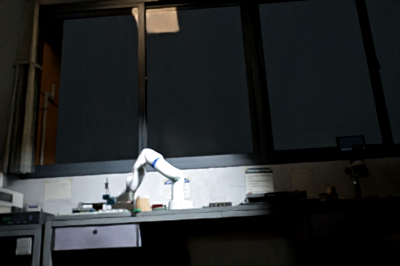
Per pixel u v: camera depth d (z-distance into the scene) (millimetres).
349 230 2116
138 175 2667
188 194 3020
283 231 2893
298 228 2417
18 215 2349
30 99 3258
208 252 2886
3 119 3314
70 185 3104
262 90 3219
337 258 2813
